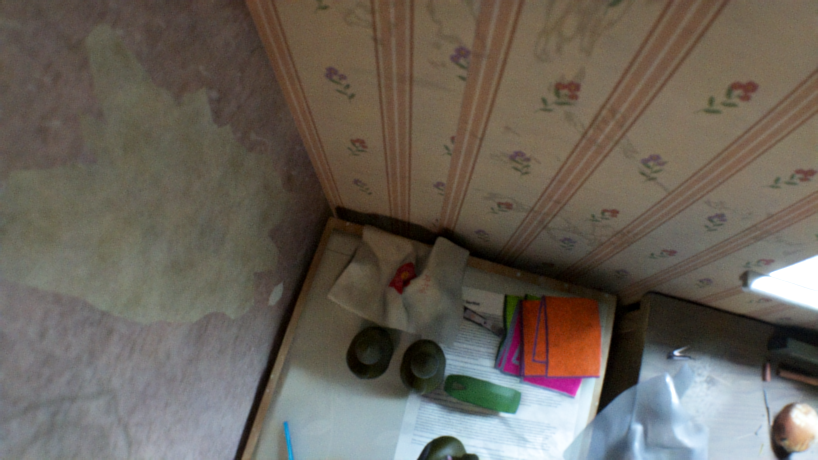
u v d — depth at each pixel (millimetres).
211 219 415
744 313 679
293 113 529
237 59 376
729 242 473
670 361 661
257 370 658
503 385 661
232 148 418
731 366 649
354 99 461
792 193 341
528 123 406
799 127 268
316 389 666
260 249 557
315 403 657
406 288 684
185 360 425
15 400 205
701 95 289
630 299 804
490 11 294
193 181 366
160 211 329
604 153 407
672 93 301
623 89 319
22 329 208
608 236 577
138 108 271
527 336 675
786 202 357
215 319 476
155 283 345
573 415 637
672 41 257
